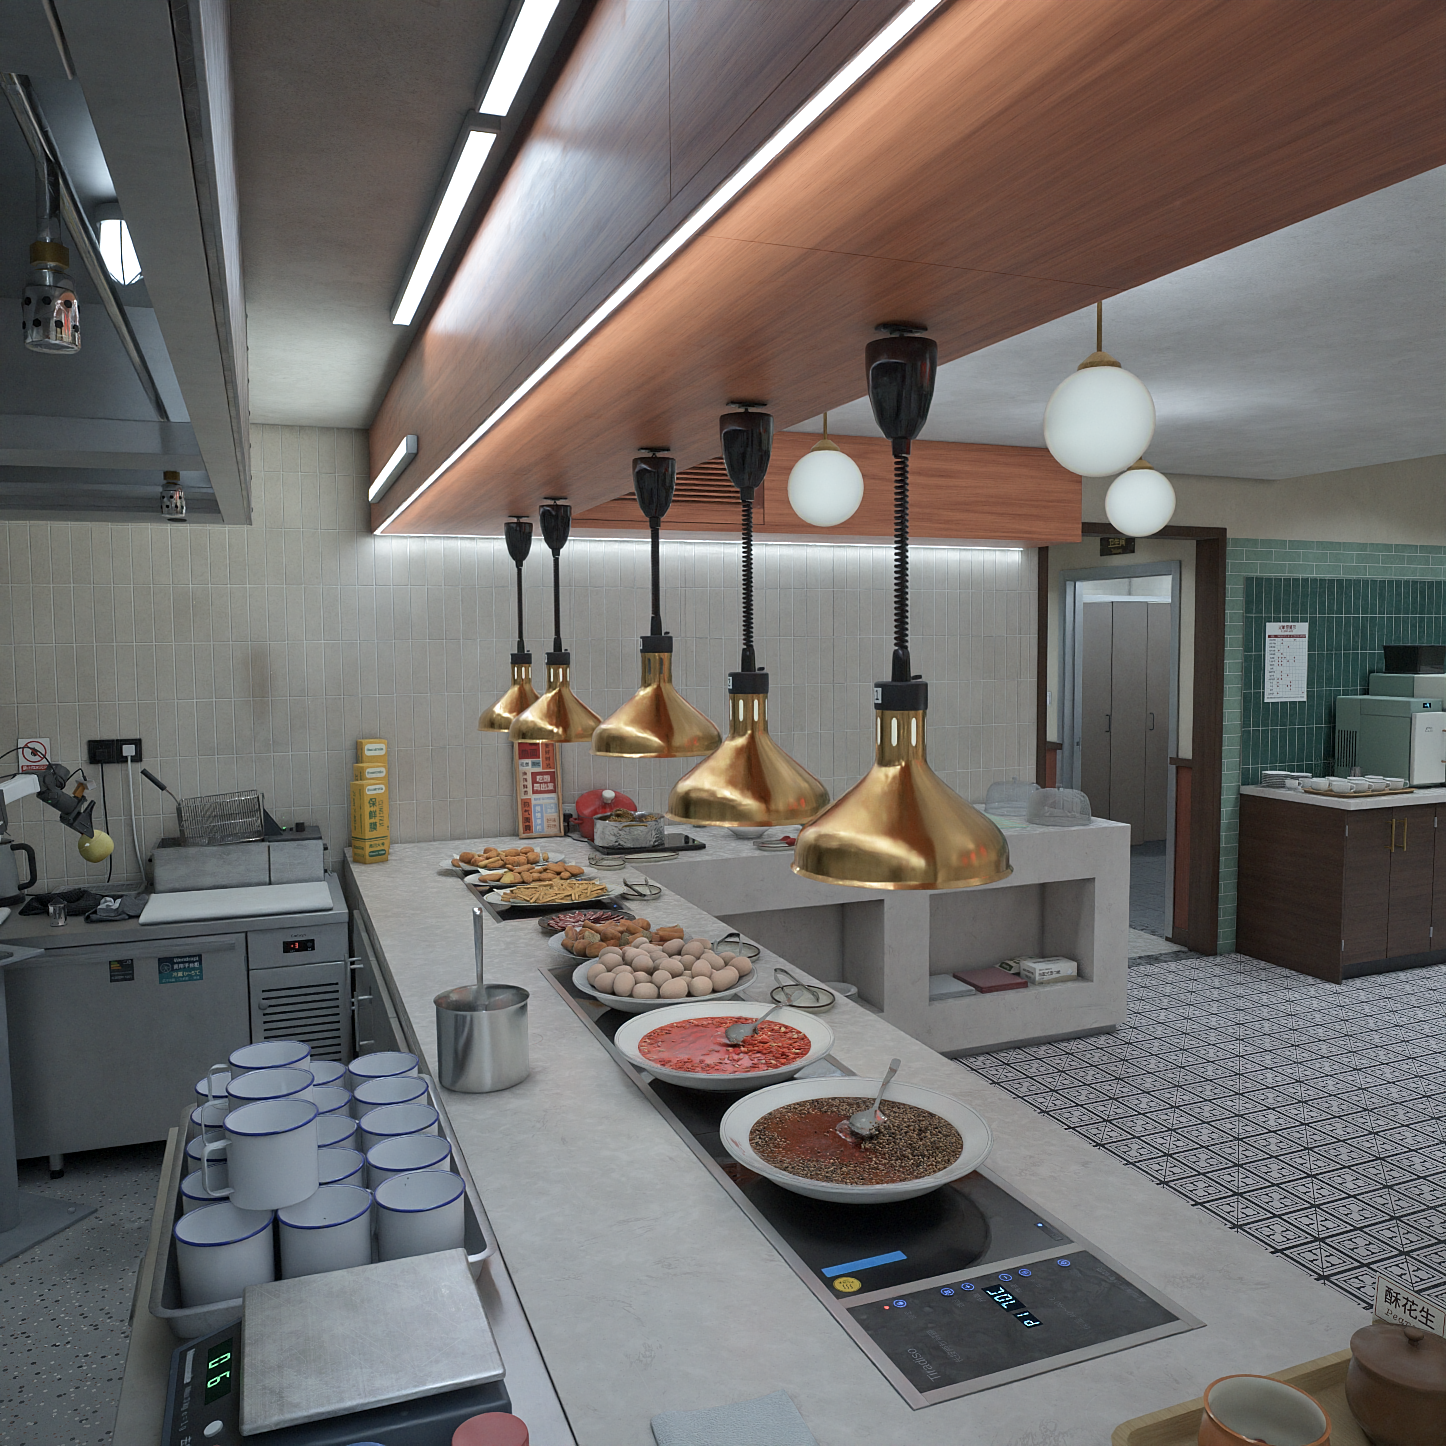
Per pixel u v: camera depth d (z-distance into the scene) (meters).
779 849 4.425
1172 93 0.888
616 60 1.350
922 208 1.133
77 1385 2.652
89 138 1.785
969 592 5.532
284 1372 1.113
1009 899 5.198
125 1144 3.695
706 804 2.009
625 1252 1.529
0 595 4.094
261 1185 1.423
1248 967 5.991
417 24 1.535
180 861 4.083
